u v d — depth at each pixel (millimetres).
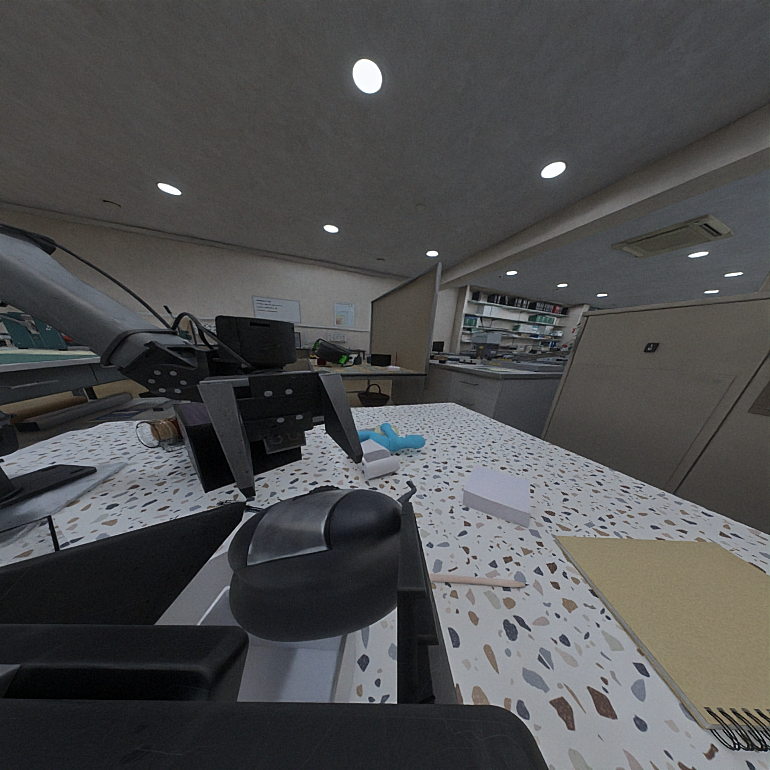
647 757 133
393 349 2317
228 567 160
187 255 3952
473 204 2632
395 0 1111
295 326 4992
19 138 2025
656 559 256
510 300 6831
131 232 3617
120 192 2731
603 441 654
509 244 3331
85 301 206
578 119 1628
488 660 171
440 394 1946
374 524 74
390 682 158
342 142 1907
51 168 2382
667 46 1226
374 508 80
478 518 316
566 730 141
